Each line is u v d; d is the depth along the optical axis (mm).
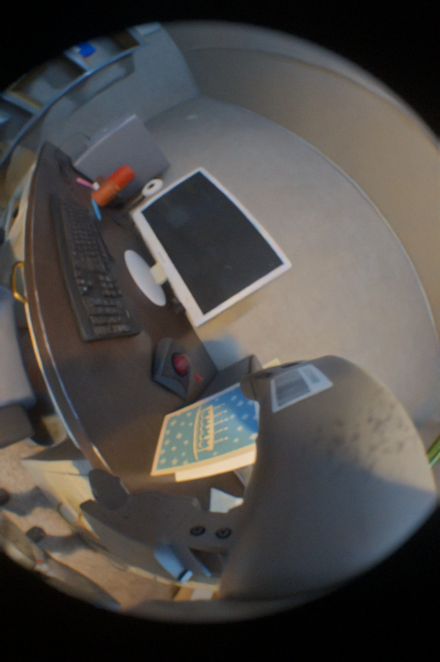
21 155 566
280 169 731
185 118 908
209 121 848
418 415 446
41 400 628
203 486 263
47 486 315
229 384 432
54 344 198
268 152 743
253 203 783
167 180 925
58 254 275
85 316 266
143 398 300
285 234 743
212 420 243
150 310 524
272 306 765
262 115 705
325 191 665
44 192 287
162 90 704
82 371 220
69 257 290
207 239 530
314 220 696
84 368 226
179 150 909
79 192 472
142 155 642
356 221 622
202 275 533
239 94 609
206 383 578
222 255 516
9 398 309
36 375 802
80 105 511
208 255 528
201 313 529
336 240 667
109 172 641
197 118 877
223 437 205
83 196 489
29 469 365
